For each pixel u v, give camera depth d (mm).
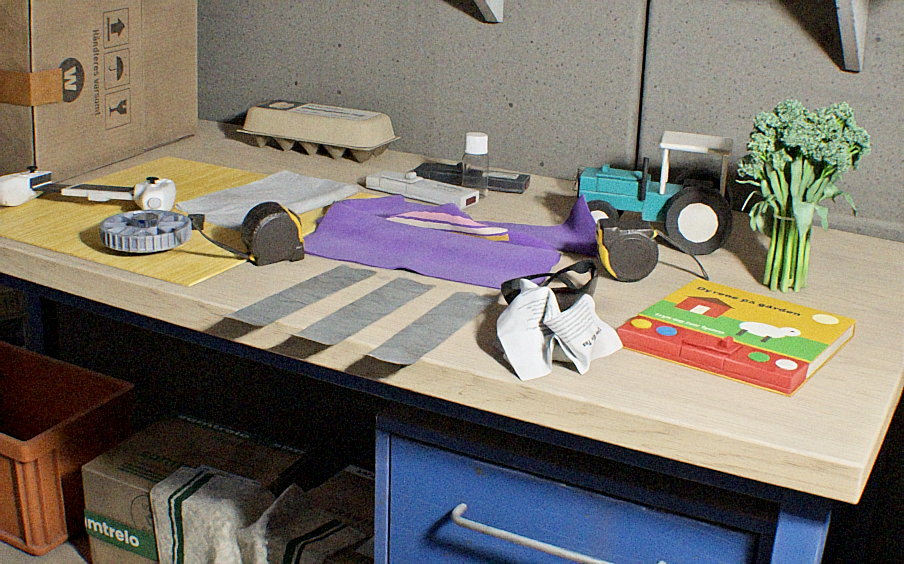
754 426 1070
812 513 1066
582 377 1161
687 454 1079
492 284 1391
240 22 2080
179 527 1790
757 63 1669
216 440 1985
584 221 1547
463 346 1222
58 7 1661
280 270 1414
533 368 1159
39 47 1641
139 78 1865
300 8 2012
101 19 1754
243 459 1929
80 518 2044
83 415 1996
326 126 1884
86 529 1902
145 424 2478
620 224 1417
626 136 1797
